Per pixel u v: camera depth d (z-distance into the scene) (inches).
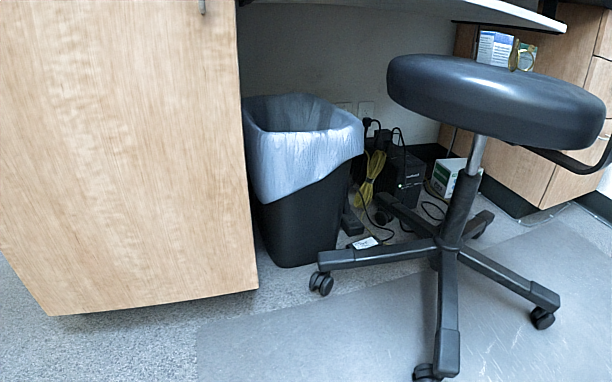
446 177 40.94
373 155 37.20
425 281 28.03
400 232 35.27
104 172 14.75
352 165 48.67
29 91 11.27
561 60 25.59
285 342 22.63
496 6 16.30
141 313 24.42
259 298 26.81
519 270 28.22
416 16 38.19
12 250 14.96
